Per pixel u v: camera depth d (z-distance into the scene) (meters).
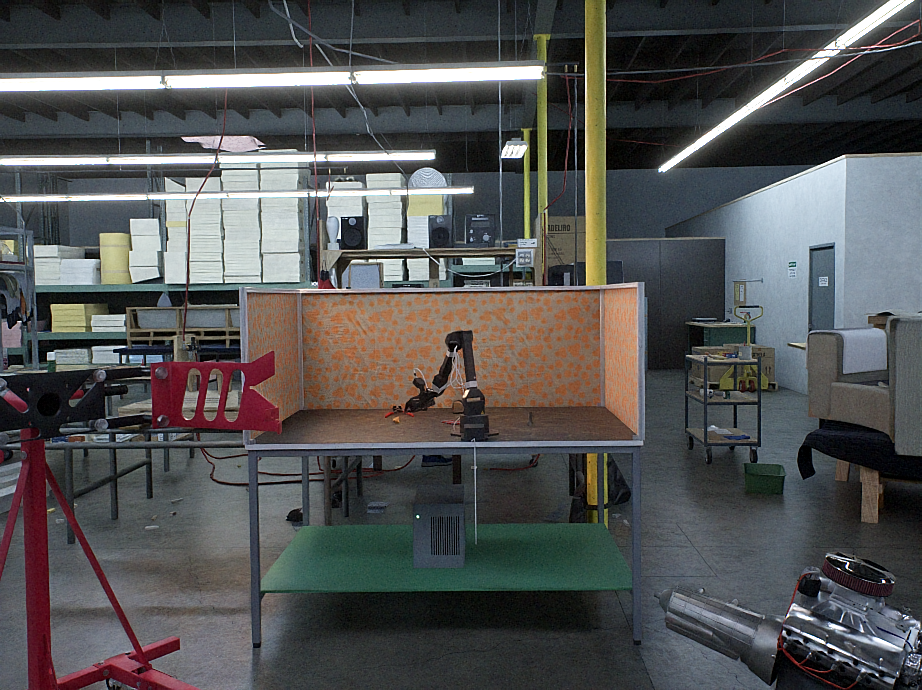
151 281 15.681
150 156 9.808
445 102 16.714
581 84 14.273
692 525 5.418
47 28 10.858
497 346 4.620
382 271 13.275
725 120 10.689
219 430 5.725
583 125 16.471
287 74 5.607
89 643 3.705
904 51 13.334
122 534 5.404
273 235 15.368
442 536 3.882
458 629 3.776
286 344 4.344
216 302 16.908
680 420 9.892
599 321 4.604
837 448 5.593
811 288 12.055
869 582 2.872
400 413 4.439
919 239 10.815
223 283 15.521
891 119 16.242
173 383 3.081
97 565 3.049
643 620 3.857
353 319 4.624
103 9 10.637
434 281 7.485
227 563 4.770
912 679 2.770
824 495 6.188
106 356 15.745
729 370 12.719
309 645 3.630
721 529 5.322
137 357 15.701
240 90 15.601
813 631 2.884
